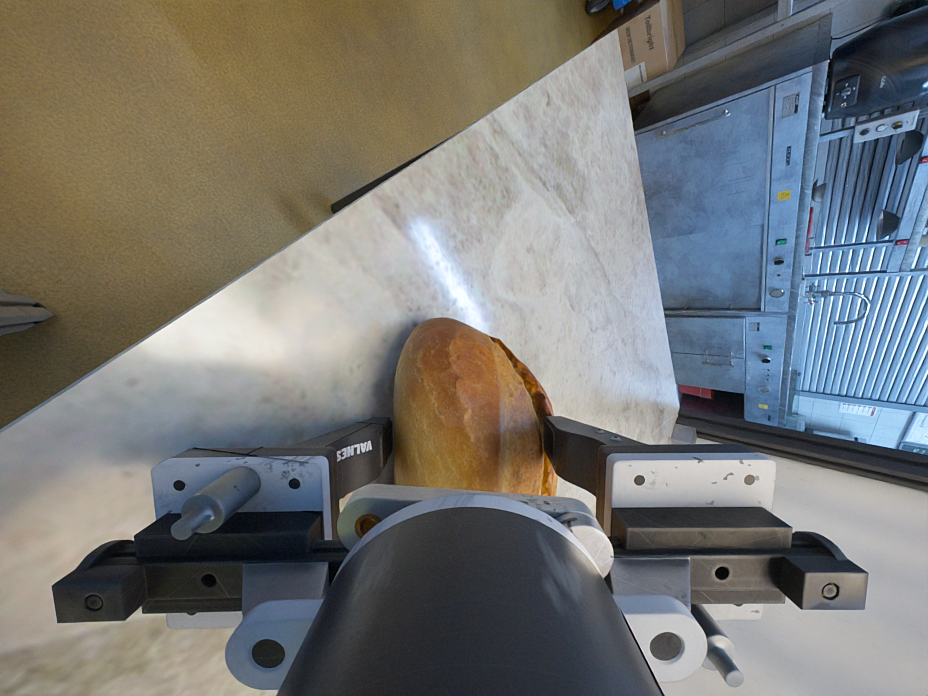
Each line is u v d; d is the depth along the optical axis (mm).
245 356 131
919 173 1516
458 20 1093
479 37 1166
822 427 3298
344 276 157
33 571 98
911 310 2222
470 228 215
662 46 1611
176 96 625
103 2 556
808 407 3218
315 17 785
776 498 564
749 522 79
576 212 315
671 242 2064
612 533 85
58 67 528
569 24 1575
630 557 76
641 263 459
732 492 85
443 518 53
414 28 977
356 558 54
